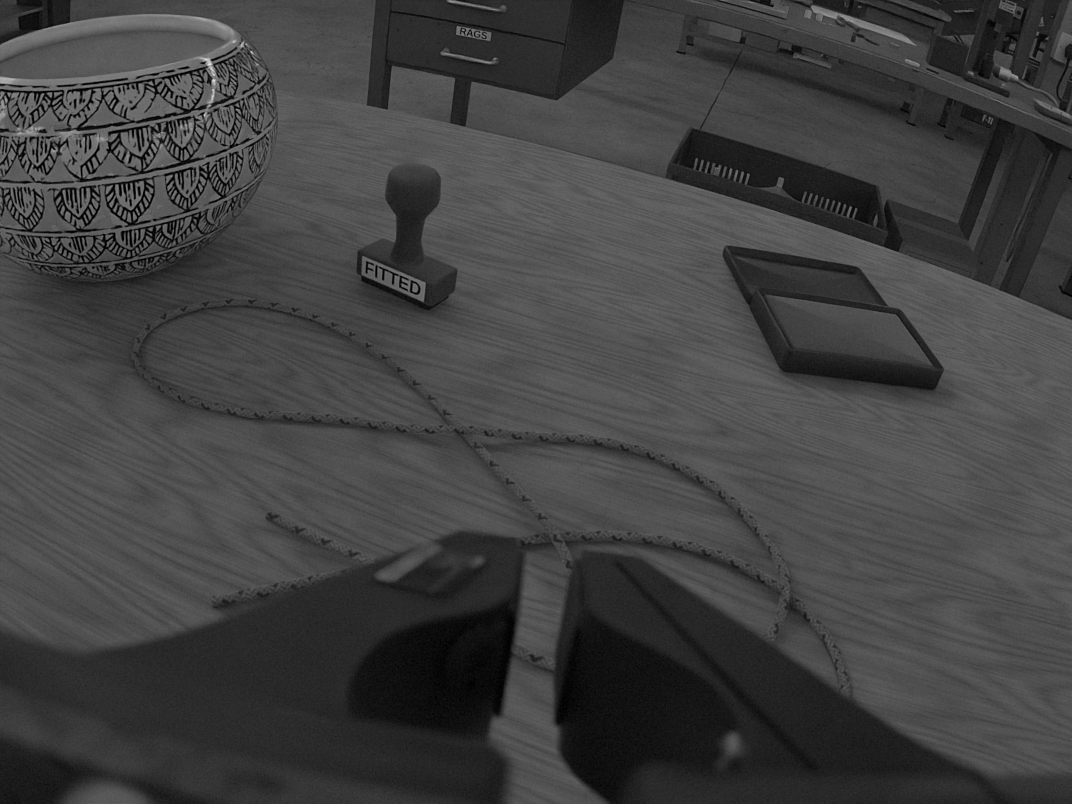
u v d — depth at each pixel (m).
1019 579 0.348
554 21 1.823
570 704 0.096
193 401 0.363
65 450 0.329
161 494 0.319
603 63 2.312
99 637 0.260
